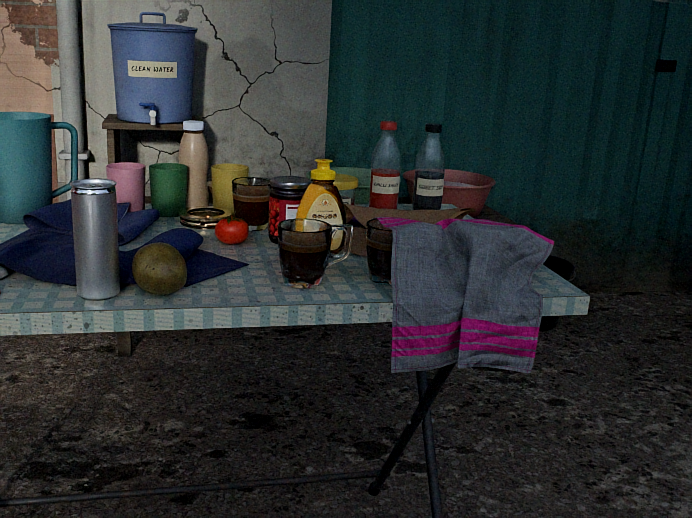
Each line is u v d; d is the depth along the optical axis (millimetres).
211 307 974
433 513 1401
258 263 1163
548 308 1089
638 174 3251
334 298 1030
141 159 2688
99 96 2589
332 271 1144
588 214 3262
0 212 1297
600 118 3135
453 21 2851
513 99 3013
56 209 1316
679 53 3120
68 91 2491
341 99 2852
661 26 3064
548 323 2828
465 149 3023
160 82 2324
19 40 2475
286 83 2720
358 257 1223
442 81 2919
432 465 1425
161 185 1384
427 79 2910
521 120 3047
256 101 2716
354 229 1386
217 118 2703
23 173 1278
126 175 1361
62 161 2628
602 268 3363
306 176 2571
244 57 2658
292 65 2704
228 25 2611
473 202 2590
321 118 2789
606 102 3112
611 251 3334
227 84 2674
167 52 2303
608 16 2994
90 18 2504
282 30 2658
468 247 1075
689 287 3416
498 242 1071
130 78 2317
